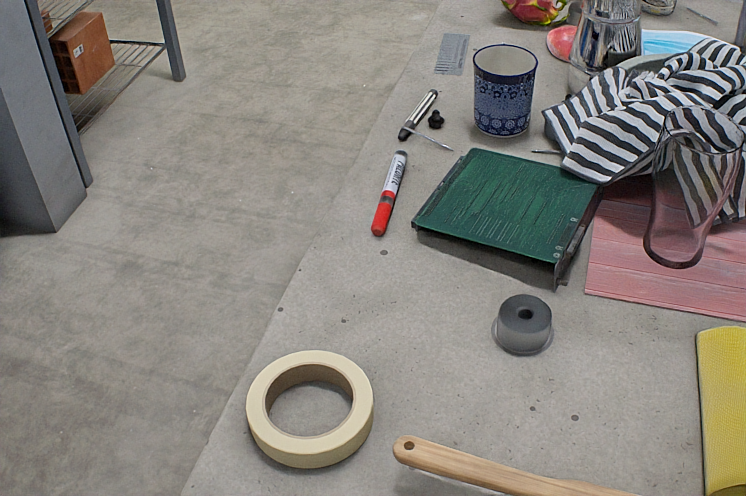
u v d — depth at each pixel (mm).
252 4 2913
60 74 2195
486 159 861
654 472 584
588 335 696
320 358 663
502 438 620
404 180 879
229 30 2755
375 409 649
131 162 2169
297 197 2008
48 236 1946
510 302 698
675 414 624
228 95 2409
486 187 823
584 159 802
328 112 2301
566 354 681
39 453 1446
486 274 762
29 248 1914
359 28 2703
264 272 1807
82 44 2149
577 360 675
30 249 1911
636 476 583
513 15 1180
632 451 601
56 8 3065
